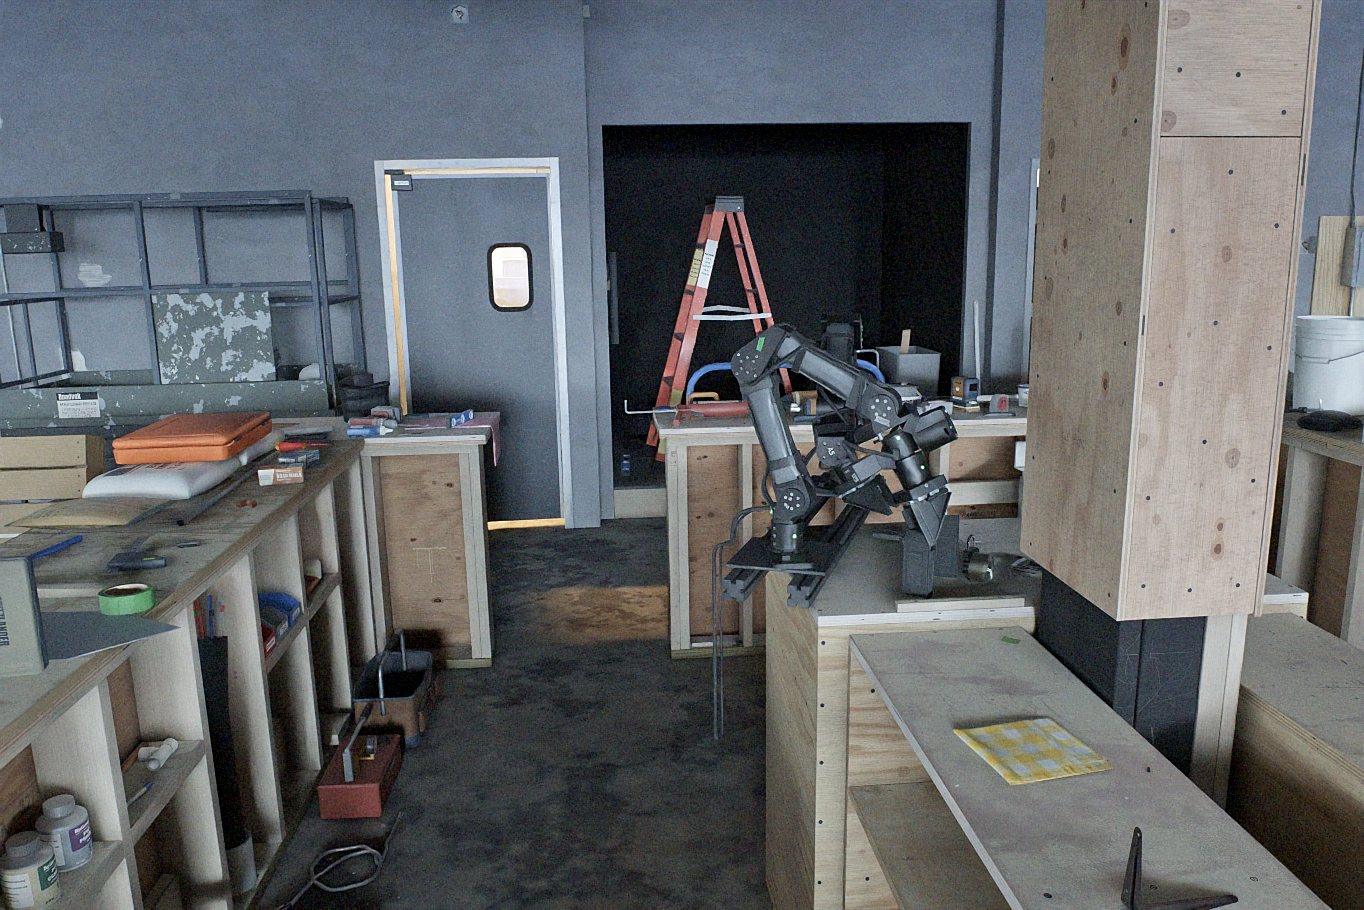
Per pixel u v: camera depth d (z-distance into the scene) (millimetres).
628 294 7831
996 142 5857
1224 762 1497
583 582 5048
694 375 4845
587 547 5639
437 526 4051
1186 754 1493
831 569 1949
